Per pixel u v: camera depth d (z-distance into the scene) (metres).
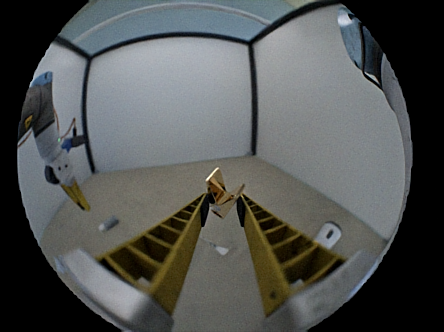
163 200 0.390
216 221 0.306
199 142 0.727
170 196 0.415
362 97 0.133
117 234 0.213
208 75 0.622
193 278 0.147
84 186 0.390
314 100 0.341
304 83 0.362
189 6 0.243
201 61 0.583
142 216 0.303
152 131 0.631
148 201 0.377
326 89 0.271
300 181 0.462
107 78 0.438
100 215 0.257
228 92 0.684
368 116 0.130
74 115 0.344
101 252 0.137
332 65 0.200
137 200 0.375
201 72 0.606
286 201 0.355
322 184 0.350
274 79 0.528
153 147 0.658
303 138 0.438
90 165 0.520
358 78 0.119
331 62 0.197
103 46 0.373
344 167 0.252
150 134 0.632
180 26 0.515
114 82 0.467
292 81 0.421
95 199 0.325
